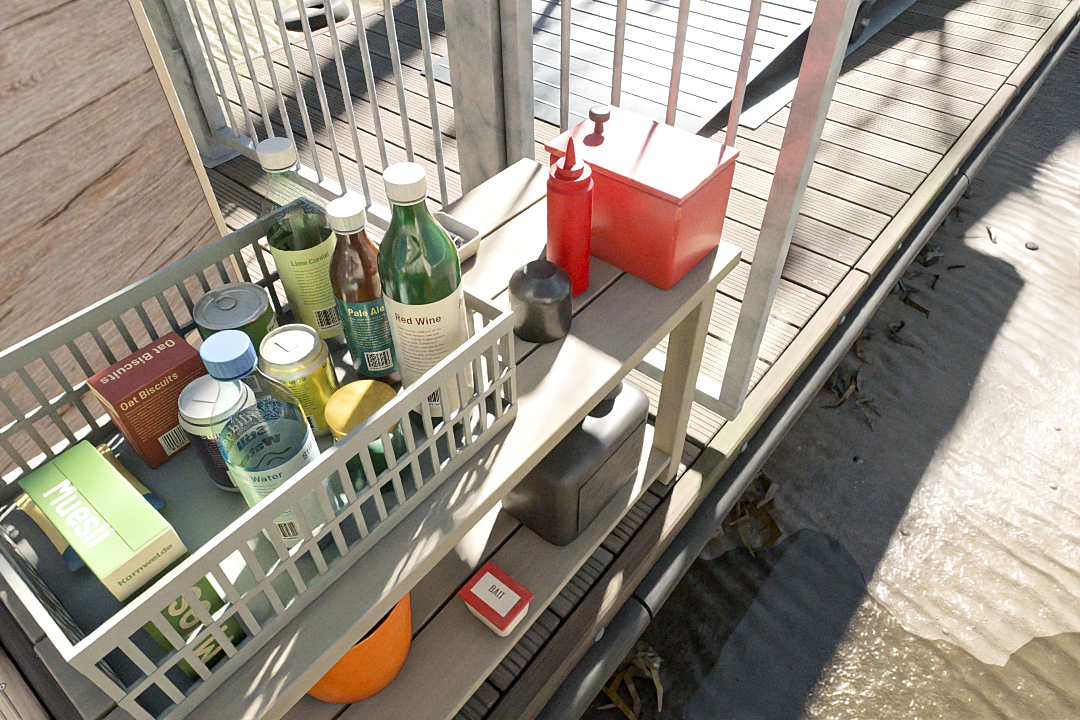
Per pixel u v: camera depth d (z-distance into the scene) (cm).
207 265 75.1
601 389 81.1
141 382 66.7
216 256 75.5
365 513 68.1
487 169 137.5
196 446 64.2
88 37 102.6
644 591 125.4
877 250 185.2
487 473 72.2
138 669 57.8
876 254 184.0
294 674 58.1
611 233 92.8
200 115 208.8
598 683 116.1
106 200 111.8
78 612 61.2
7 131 95.1
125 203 115.2
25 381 65.8
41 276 104.5
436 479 69.8
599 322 88.3
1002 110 247.6
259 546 65.7
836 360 168.5
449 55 129.6
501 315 66.6
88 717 55.8
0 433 66.1
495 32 118.8
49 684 108.1
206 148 216.0
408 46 281.7
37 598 48.2
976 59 270.6
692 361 110.5
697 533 134.0
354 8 141.2
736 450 142.3
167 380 68.3
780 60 270.6
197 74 197.8
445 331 65.0
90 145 107.0
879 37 286.2
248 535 51.9
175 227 126.2
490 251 98.8
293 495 53.8
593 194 91.0
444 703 97.3
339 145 225.5
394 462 62.8
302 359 66.9
